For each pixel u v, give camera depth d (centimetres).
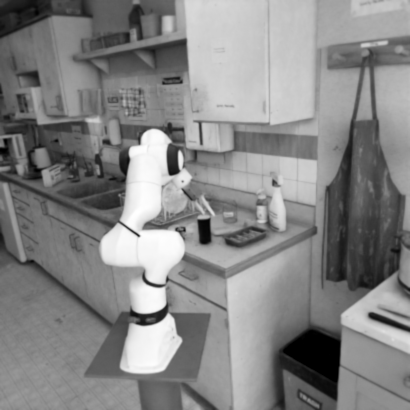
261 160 201.3
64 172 352.6
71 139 371.6
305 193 186.3
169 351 121.7
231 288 156.6
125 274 223.0
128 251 112.8
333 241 176.9
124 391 216.7
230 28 152.6
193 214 217.0
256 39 144.9
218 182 230.8
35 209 319.3
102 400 211.4
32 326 283.2
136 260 113.7
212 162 221.8
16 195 351.0
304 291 195.3
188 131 220.9
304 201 188.0
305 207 186.7
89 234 247.3
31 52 305.8
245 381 176.8
